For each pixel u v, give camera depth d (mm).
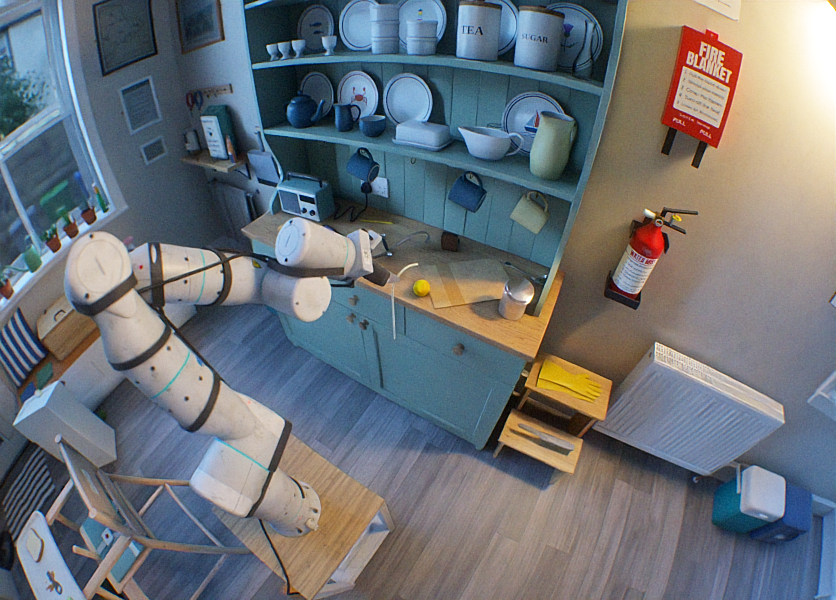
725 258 790
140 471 1341
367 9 852
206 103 1636
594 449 1538
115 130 1383
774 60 340
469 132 840
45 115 969
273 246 1292
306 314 618
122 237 1743
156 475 1346
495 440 1604
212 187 2069
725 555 963
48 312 1255
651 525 1208
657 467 1423
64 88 995
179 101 1696
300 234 576
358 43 945
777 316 739
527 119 877
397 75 975
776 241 634
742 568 858
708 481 1305
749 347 875
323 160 1433
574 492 1387
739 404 894
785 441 905
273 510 564
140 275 418
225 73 1396
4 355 957
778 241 628
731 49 405
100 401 1583
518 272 1162
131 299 352
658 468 1418
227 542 1179
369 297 1175
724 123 549
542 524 1292
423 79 960
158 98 1546
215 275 529
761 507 852
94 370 1479
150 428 1532
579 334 1340
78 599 360
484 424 1330
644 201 867
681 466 1271
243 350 1969
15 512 801
